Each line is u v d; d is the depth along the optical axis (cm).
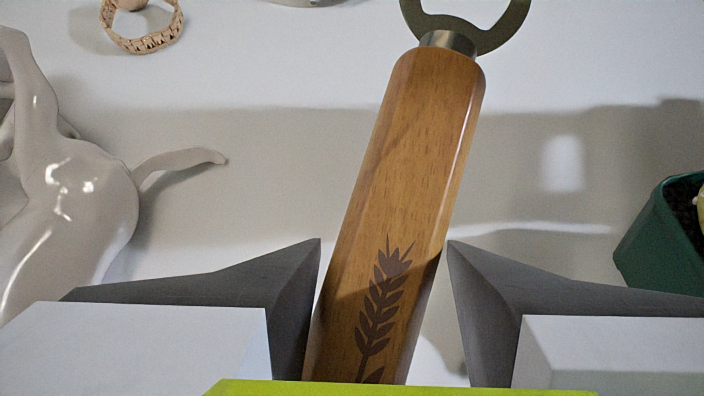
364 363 10.1
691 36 32.4
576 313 6.4
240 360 5.2
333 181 26.6
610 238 24.0
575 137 27.8
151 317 6.0
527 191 25.8
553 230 24.4
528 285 7.5
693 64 30.8
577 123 28.3
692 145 27.1
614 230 24.3
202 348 5.4
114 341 5.5
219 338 5.6
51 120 23.4
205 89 31.1
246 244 24.6
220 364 5.1
